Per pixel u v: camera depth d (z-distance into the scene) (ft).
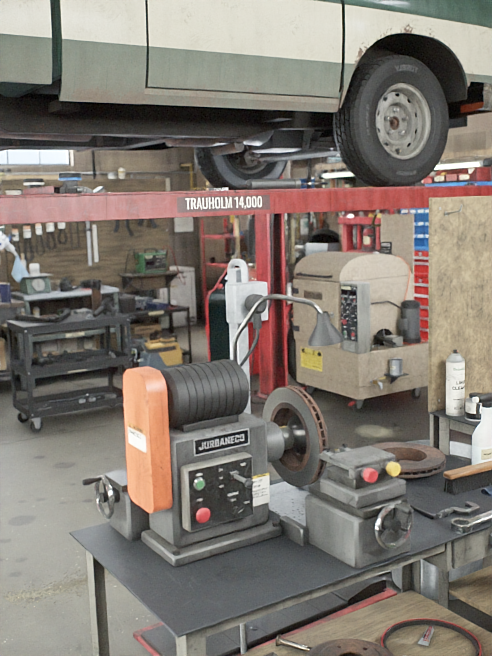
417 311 21.584
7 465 17.560
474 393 9.389
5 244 24.593
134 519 7.147
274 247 22.812
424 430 19.203
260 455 7.072
